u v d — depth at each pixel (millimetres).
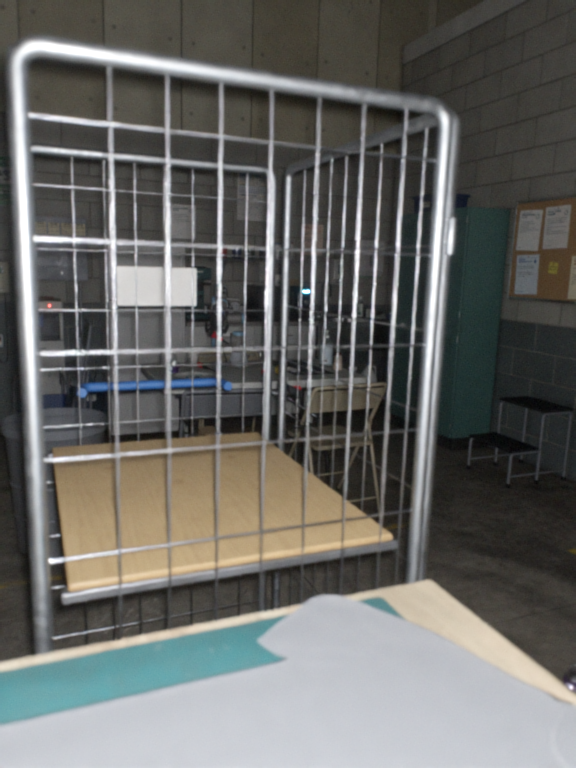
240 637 838
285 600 2565
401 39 5733
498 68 4632
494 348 4760
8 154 4733
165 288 1641
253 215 5542
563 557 3033
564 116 4088
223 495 1293
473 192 4950
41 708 694
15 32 4574
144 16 4880
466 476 4195
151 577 964
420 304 5032
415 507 1105
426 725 680
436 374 1085
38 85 4692
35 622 884
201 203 5353
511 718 694
